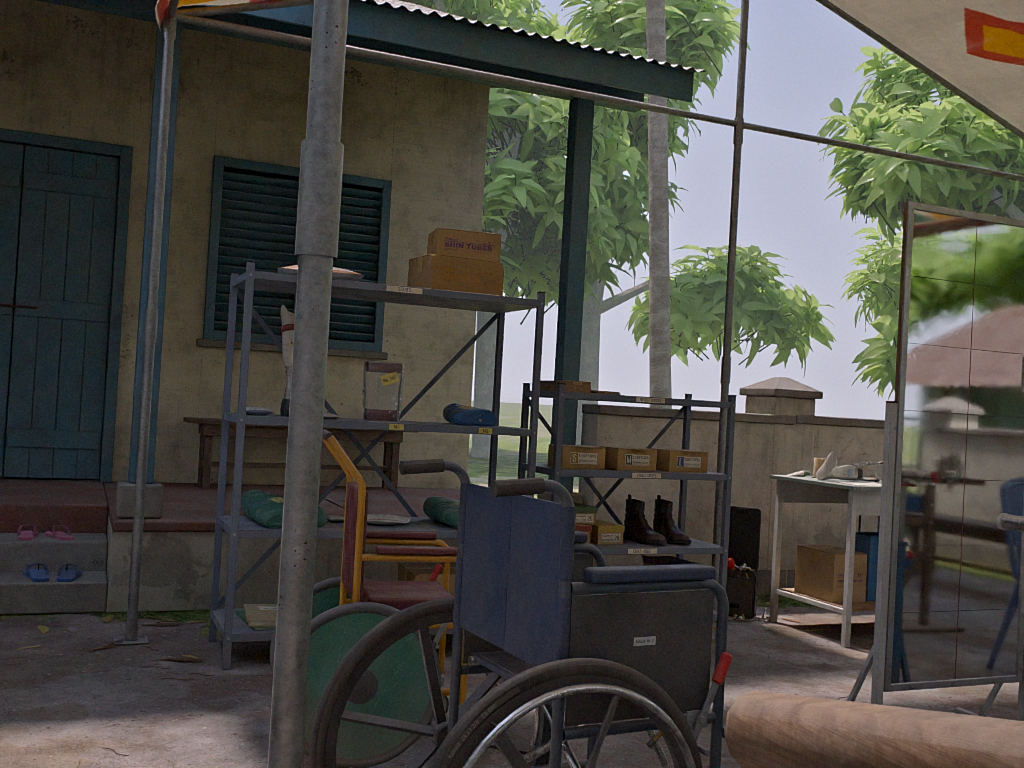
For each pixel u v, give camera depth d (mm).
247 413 3998
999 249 3160
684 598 1965
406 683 2898
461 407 4393
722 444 5238
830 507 6205
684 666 1967
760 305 21423
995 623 3161
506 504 2063
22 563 4758
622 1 20300
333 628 2847
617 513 5633
